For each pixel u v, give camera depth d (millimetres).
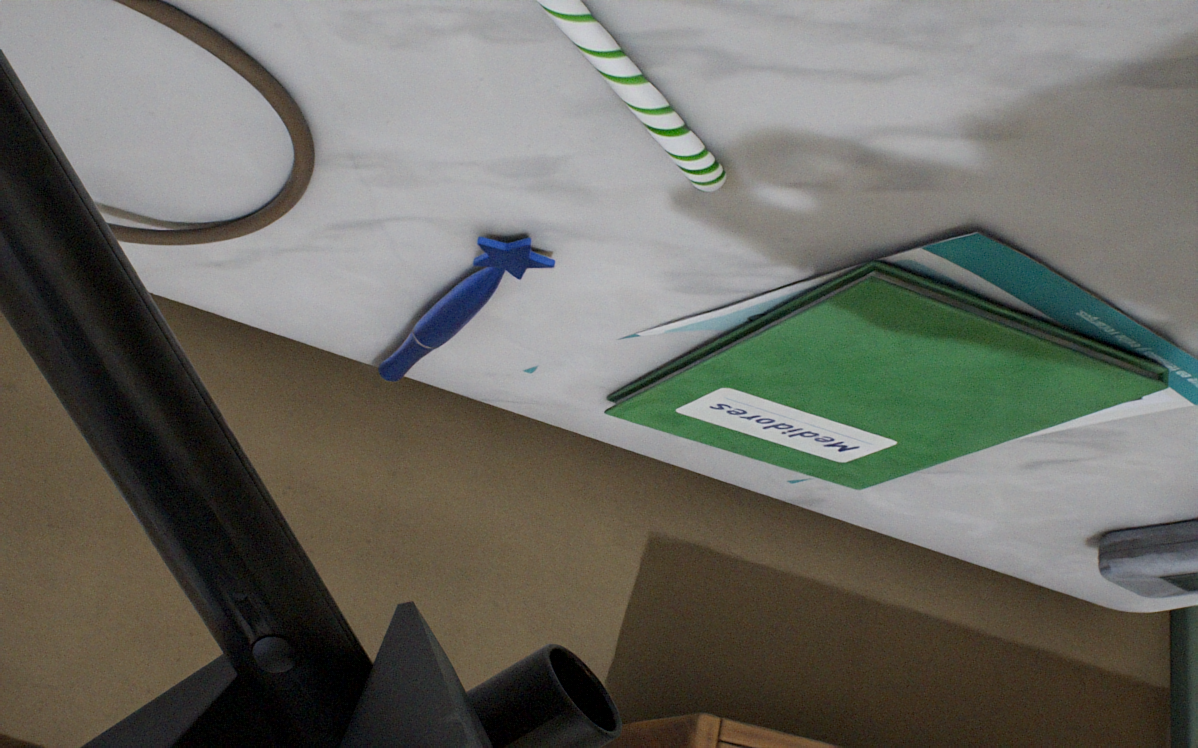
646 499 716
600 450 711
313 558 621
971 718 778
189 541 132
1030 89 415
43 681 552
